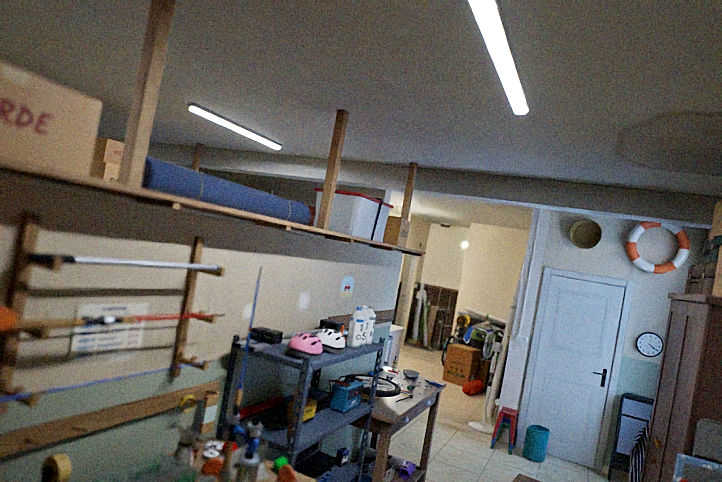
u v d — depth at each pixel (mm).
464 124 3033
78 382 1722
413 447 5047
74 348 1680
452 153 3886
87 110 1466
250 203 2531
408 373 4224
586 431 5348
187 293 2111
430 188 4673
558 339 5551
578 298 5502
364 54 2216
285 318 2888
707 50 1642
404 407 3385
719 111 2127
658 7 1452
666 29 1562
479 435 5763
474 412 6656
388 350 6710
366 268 3836
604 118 2482
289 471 2073
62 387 1521
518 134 3039
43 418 1622
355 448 4212
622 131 2629
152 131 5372
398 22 1851
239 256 2421
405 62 2224
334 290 3401
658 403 3039
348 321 3643
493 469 4834
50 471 1540
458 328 9452
